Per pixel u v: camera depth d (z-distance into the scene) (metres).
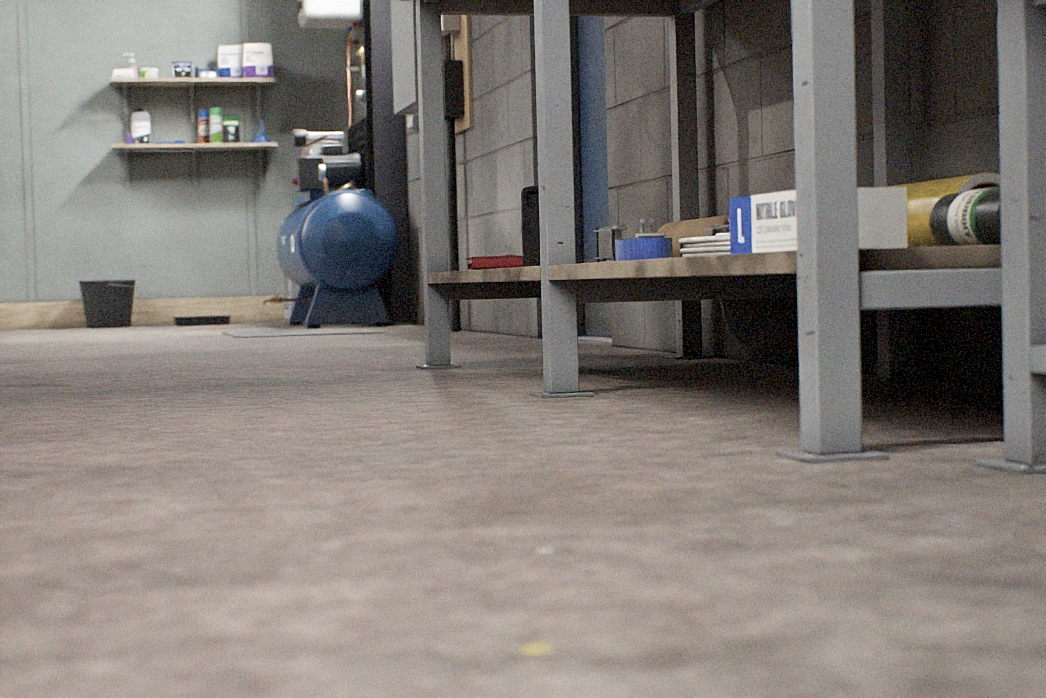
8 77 9.689
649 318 4.693
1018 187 1.681
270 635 0.984
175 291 9.928
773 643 0.927
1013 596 1.042
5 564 1.269
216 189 9.962
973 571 1.131
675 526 1.372
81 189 9.795
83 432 2.451
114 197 9.836
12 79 9.694
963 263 1.908
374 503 1.567
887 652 0.897
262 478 1.797
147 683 0.871
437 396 3.030
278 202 10.043
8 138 9.699
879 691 0.814
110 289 9.512
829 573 1.138
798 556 1.210
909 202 2.480
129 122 9.842
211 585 1.155
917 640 0.925
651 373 3.580
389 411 2.701
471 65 6.827
